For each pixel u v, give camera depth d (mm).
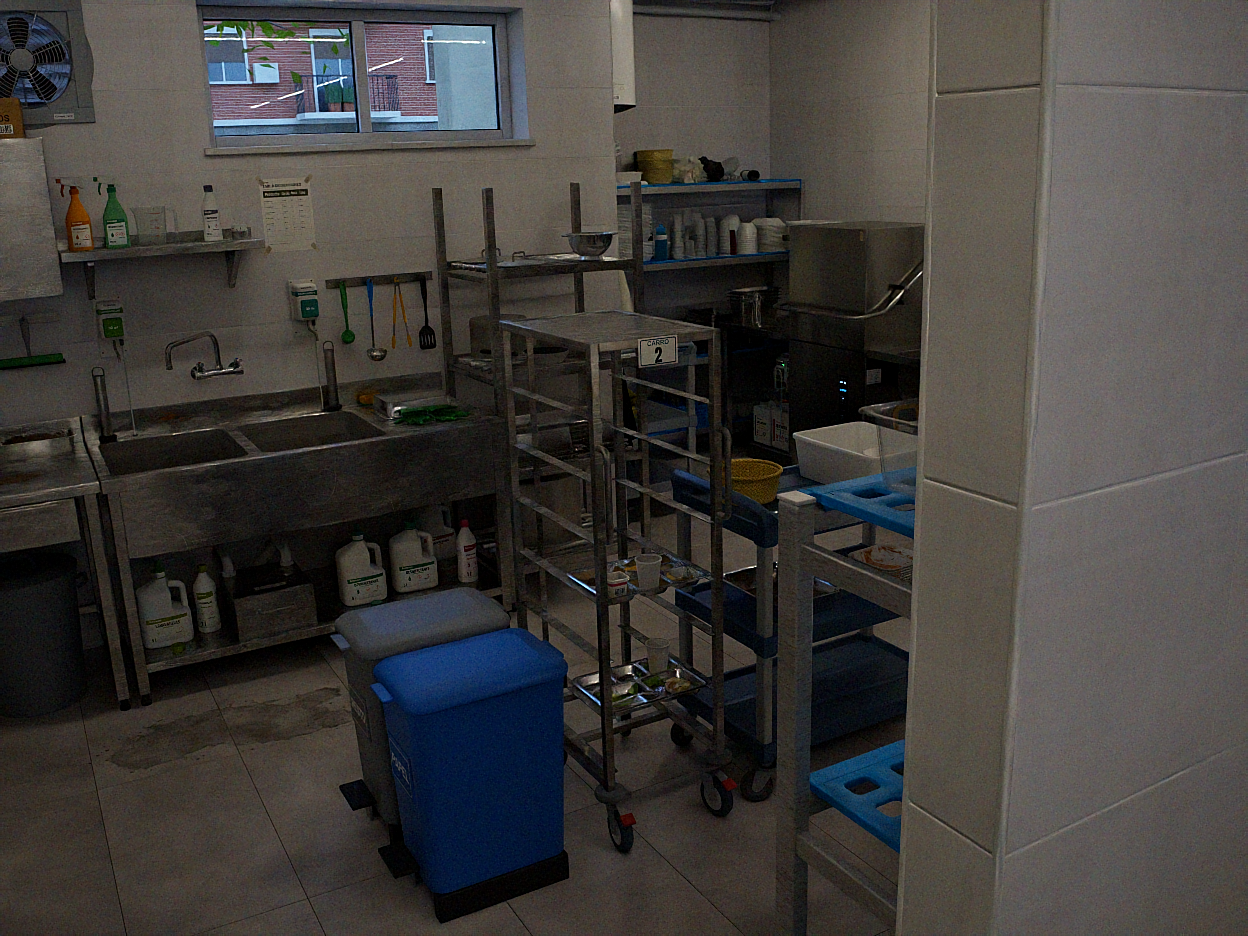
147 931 2788
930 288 911
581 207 5245
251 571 4410
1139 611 967
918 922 1049
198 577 4225
